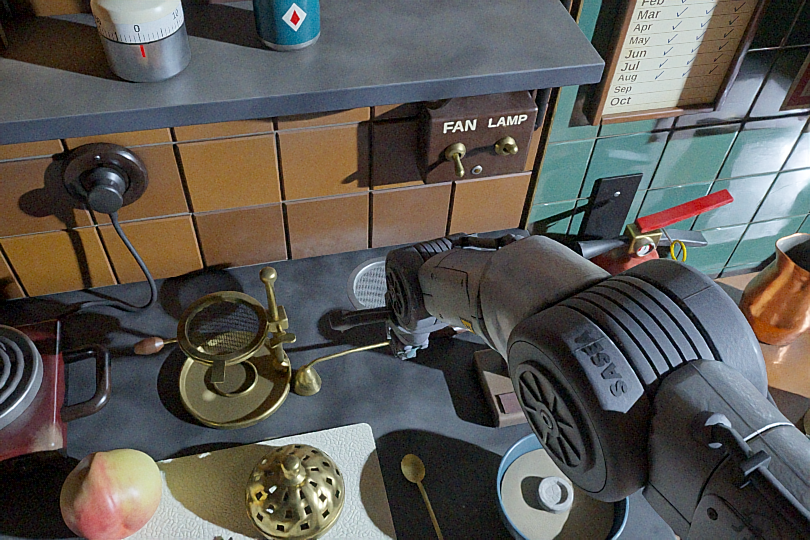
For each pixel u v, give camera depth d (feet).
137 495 2.052
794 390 3.278
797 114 3.087
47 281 2.708
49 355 2.397
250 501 2.168
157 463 2.332
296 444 2.275
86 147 2.284
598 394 0.883
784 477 0.789
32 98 1.722
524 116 2.464
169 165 2.449
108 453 2.104
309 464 2.186
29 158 2.308
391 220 2.899
